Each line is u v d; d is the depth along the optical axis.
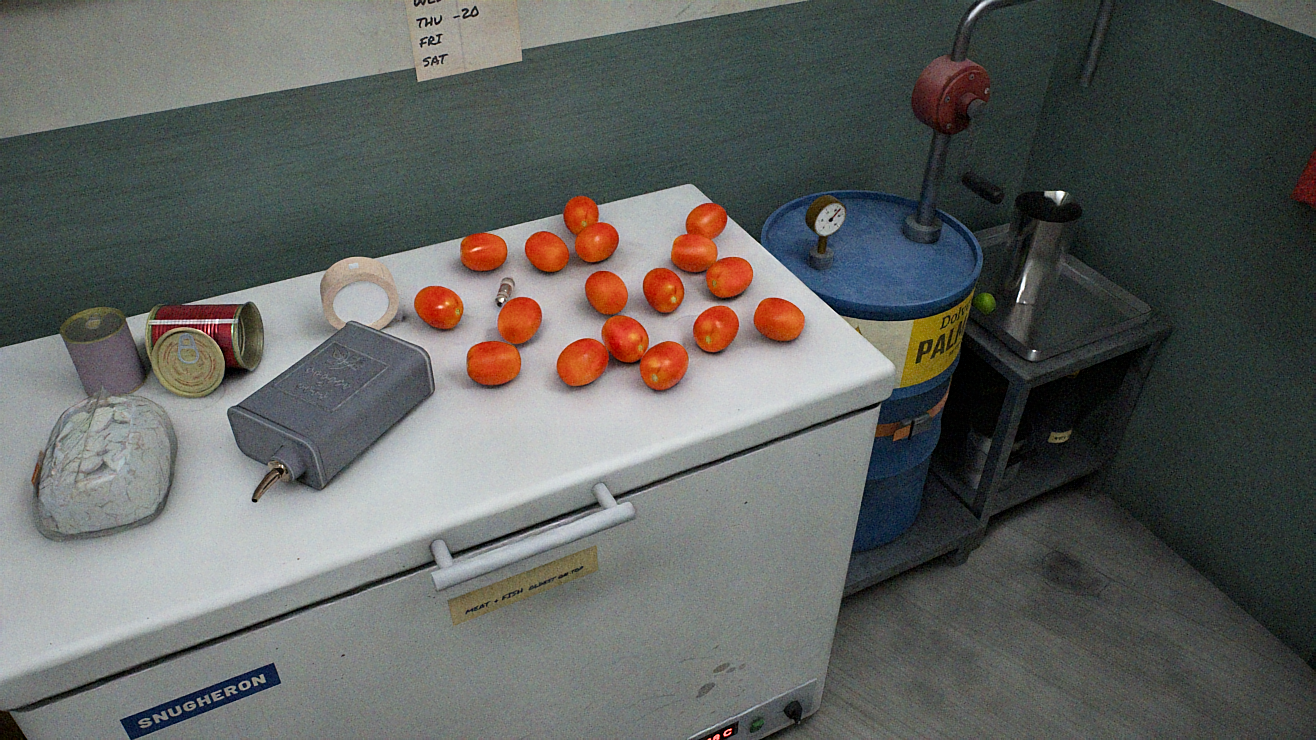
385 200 1.623
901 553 2.069
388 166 1.592
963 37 1.643
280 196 1.538
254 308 1.333
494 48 1.561
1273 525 1.997
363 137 1.546
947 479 2.246
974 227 2.355
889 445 1.892
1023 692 1.954
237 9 1.363
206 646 1.076
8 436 1.225
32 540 1.097
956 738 1.876
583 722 1.506
